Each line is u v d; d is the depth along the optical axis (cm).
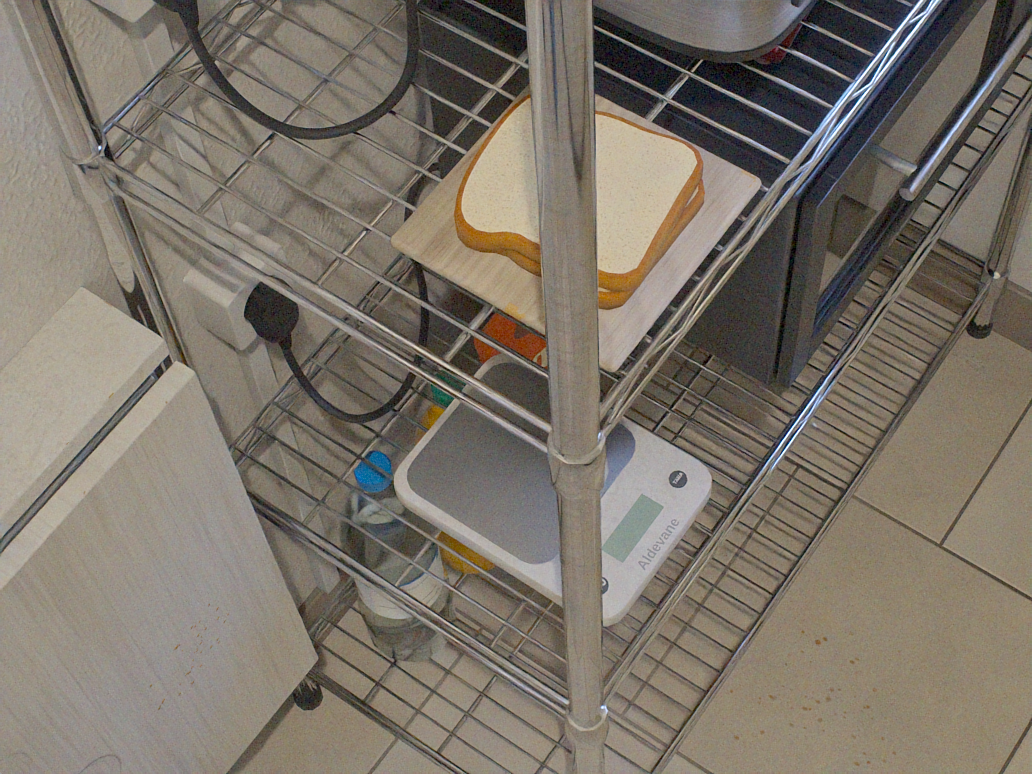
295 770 176.3
